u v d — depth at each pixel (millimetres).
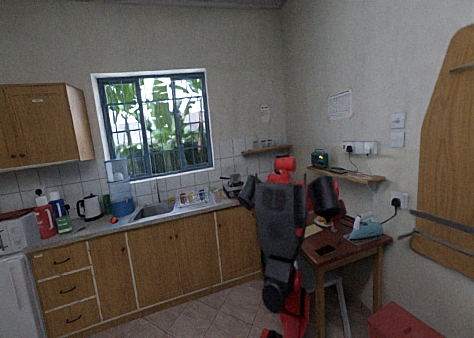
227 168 2596
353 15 1502
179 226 1951
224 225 2082
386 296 1487
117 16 2078
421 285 1243
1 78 1889
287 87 2601
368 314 1660
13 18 1864
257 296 2052
